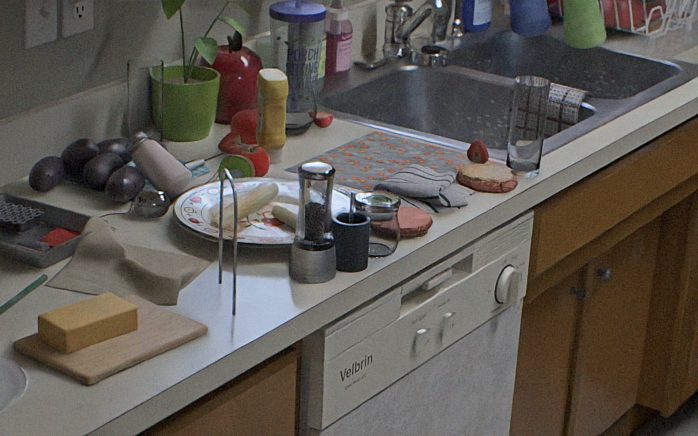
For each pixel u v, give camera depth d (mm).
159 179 2372
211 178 2486
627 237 3283
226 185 2401
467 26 3357
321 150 2643
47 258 2144
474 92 3082
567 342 3177
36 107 2460
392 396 2388
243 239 2219
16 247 2147
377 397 2348
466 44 3293
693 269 3476
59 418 1794
